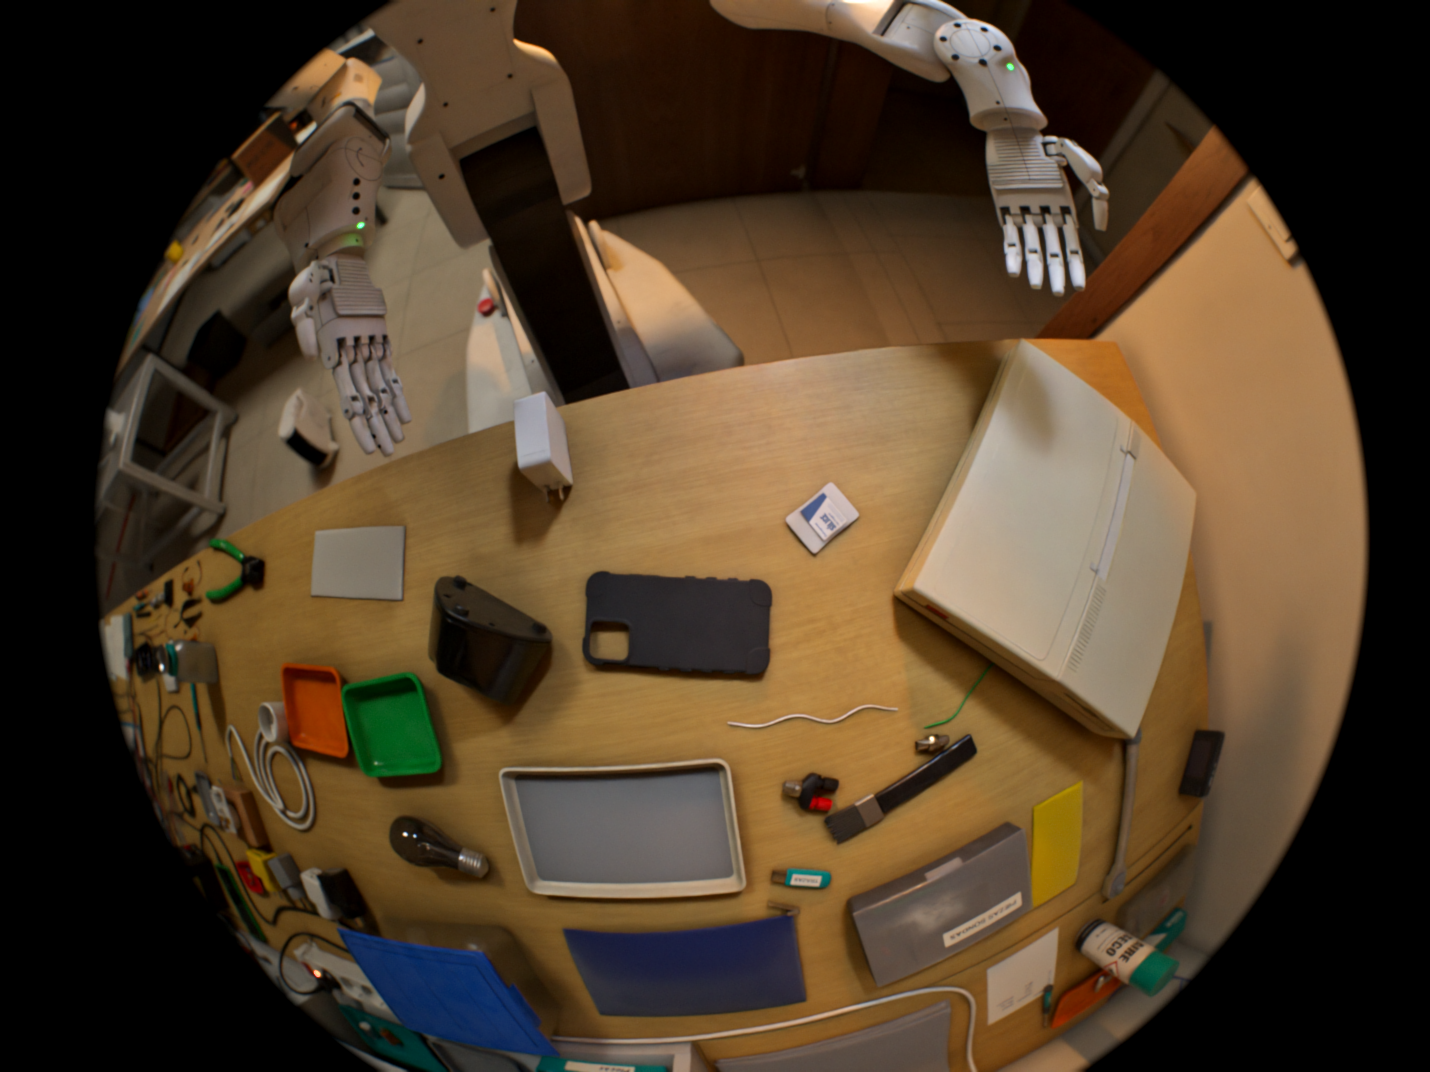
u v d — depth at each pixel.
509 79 0.294
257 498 1.170
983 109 0.248
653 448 0.440
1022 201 0.295
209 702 0.354
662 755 0.388
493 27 0.207
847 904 0.355
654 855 0.365
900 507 0.436
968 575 0.374
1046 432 0.401
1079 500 0.382
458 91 0.272
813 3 0.268
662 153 1.167
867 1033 0.313
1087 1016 0.285
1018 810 0.380
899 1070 0.288
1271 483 0.288
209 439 1.214
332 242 0.227
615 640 0.406
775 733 0.395
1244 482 0.339
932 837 0.375
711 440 0.443
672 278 0.911
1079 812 0.374
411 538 0.417
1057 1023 0.282
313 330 0.201
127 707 0.304
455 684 0.392
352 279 0.255
